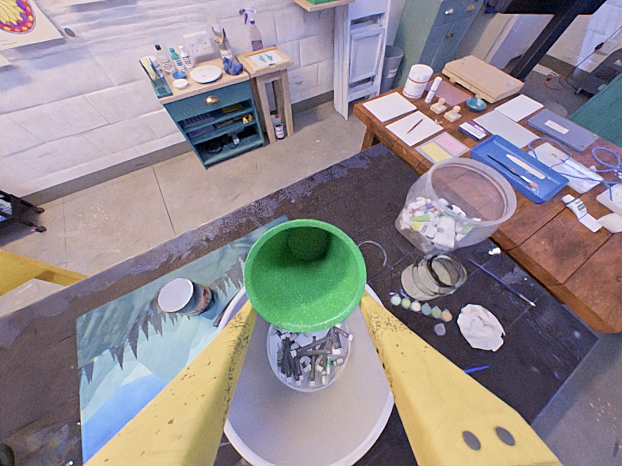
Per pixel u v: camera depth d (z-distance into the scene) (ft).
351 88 6.624
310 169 5.891
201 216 5.097
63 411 1.450
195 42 4.283
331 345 1.542
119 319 1.728
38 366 1.571
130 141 5.149
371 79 6.856
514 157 2.543
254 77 4.772
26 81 3.624
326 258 0.712
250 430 0.889
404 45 6.686
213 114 5.091
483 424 0.208
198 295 1.560
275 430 0.977
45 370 1.560
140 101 4.656
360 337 1.409
